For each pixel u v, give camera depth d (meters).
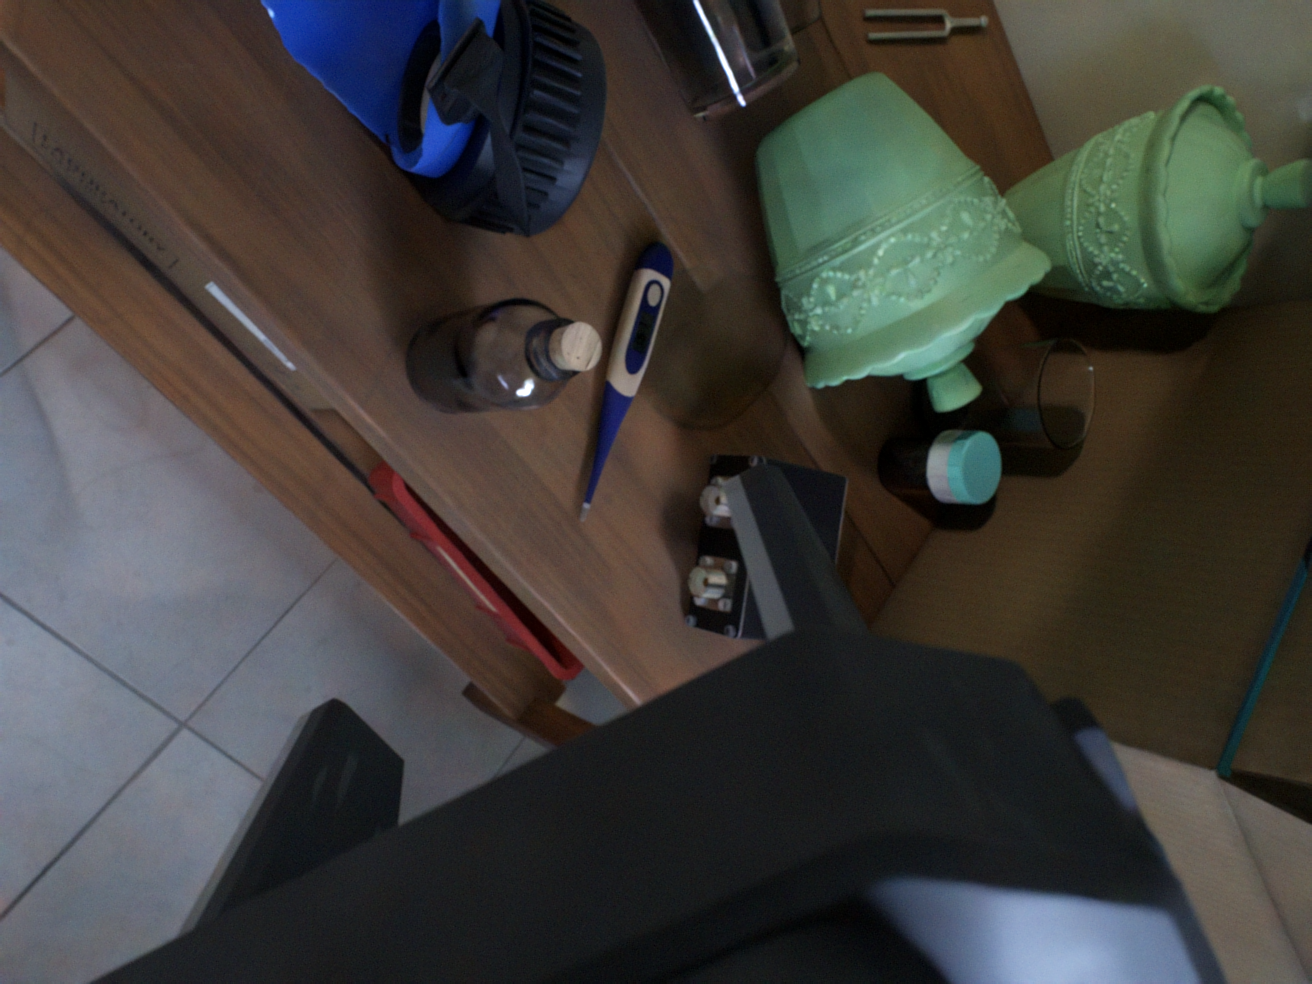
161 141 0.290
